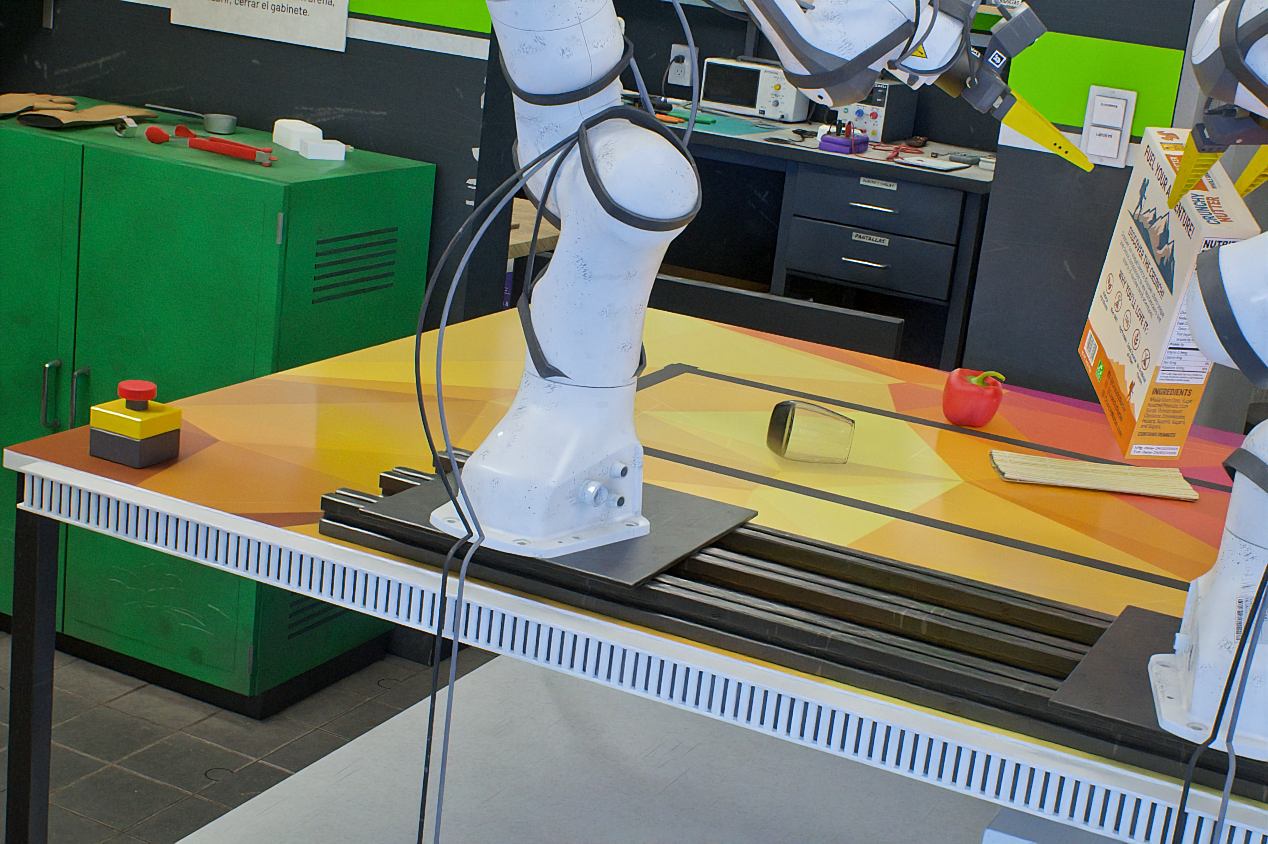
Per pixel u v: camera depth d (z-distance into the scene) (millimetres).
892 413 2682
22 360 3469
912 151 5380
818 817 2803
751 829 2743
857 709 1676
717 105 5816
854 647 1708
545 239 3922
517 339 2853
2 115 3460
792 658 1736
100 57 3850
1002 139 3073
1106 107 2977
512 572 1850
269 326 3211
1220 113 1926
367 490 2092
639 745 2970
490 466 1845
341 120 3622
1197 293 1567
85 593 3502
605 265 1813
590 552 1838
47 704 2177
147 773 3196
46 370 3402
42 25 3902
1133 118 2976
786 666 1741
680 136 5326
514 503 1826
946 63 2058
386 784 2747
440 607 1792
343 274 3345
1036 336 3106
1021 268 3097
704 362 2848
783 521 2155
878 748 1669
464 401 2487
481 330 2882
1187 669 1647
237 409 2334
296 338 3266
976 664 1689
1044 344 3102
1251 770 1581
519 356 2754
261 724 3425
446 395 2506
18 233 3419
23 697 2157
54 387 3446
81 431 2178
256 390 2425
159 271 3292
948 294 5095
